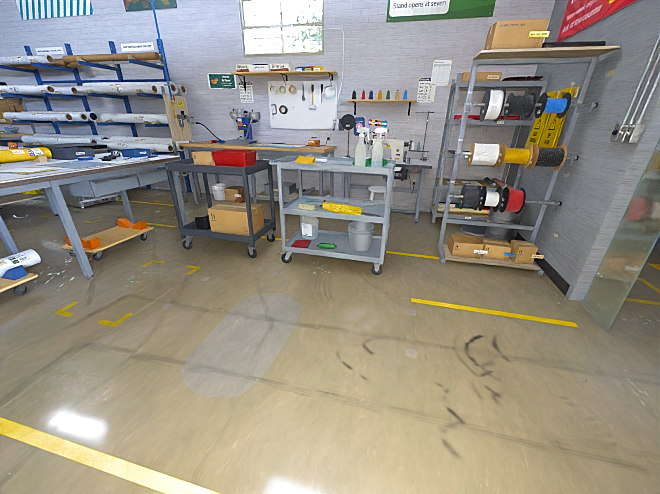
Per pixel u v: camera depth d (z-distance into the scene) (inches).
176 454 44.17
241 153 95.21
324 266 102.10
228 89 166.11
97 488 39.95
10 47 190.34
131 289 86.18
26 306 77.58
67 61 160.63
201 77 167.13
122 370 58.61
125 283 89.22
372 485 40.89
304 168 86.40
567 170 94.46
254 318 74.67
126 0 159.46
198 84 169.26
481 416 50.84
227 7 148.94
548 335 70.77
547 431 48.57
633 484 41.61
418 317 76.36
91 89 163.12
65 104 197.96
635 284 94.50
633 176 69.57
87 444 45.28
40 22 177.89
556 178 100.65
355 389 55.48
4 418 48.90
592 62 83.62
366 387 55.95
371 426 48.80
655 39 65.50
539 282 94.53
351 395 54.25
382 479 41.60
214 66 162.76
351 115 150.32
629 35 73.81
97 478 41.05
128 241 119.34
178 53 164.77
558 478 42.14
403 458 44.25
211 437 46.63
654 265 107.42
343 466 43.07
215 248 114.52
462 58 133.49
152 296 83.02
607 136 77.43
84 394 53.40
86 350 63.43
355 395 54.27
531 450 45.69
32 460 43.04
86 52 178.47
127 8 161.08
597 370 60.91
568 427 49.29
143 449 44.75
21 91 175.76
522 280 95.54
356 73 146.70
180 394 53.77
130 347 64.50
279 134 169.50
